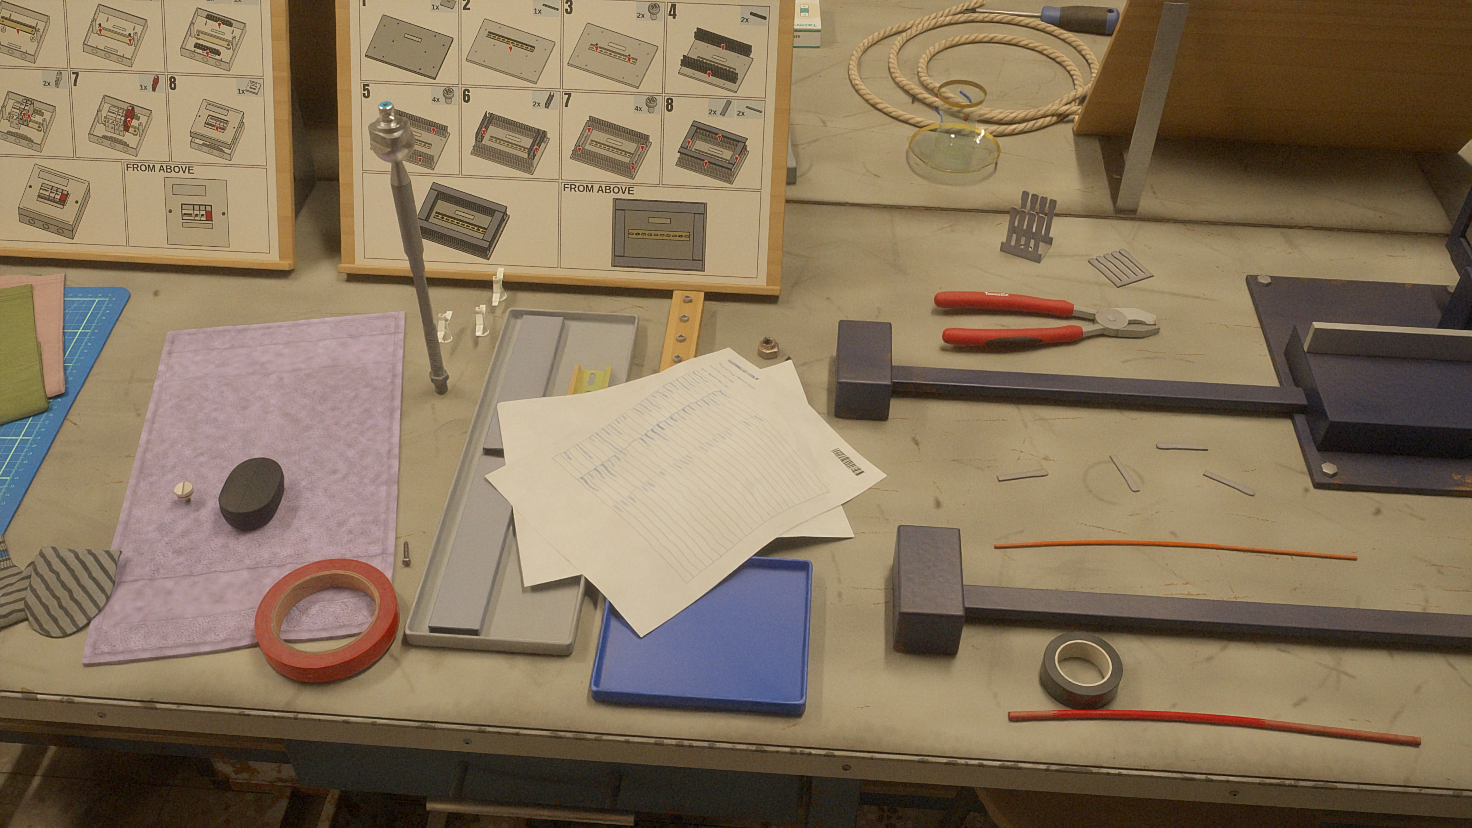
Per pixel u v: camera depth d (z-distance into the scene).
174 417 1.201
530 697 0.992
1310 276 1.379
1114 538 1.112
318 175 1.498
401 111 1.316
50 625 1.031
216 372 1.247
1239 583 1.078
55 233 1.365
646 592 1.051
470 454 1.170
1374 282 1.360
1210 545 1.103
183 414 1.204
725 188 1.316
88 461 1.166
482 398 1.210
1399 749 0.965
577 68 1.297
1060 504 1.140
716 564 1.069
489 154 1.321
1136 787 0.961
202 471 1.152
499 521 1.099
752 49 1.283
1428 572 1.088
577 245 1.337
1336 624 1.023
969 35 1.732
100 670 1.005
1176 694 0.999
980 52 1.720
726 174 1.312
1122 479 1.163
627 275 1.341
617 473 1.135
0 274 1.360
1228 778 0.948
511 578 1.068
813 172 1.511
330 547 1.092
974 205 1.466
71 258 1.359
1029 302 1.316
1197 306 1.340
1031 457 1.181
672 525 1.089
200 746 1.707
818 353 1.282
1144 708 0.990
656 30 1.284
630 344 1.265
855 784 1.076
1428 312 1.325
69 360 1.259
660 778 1.091
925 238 1.420
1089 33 1.762
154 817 1.818
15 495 1.132
